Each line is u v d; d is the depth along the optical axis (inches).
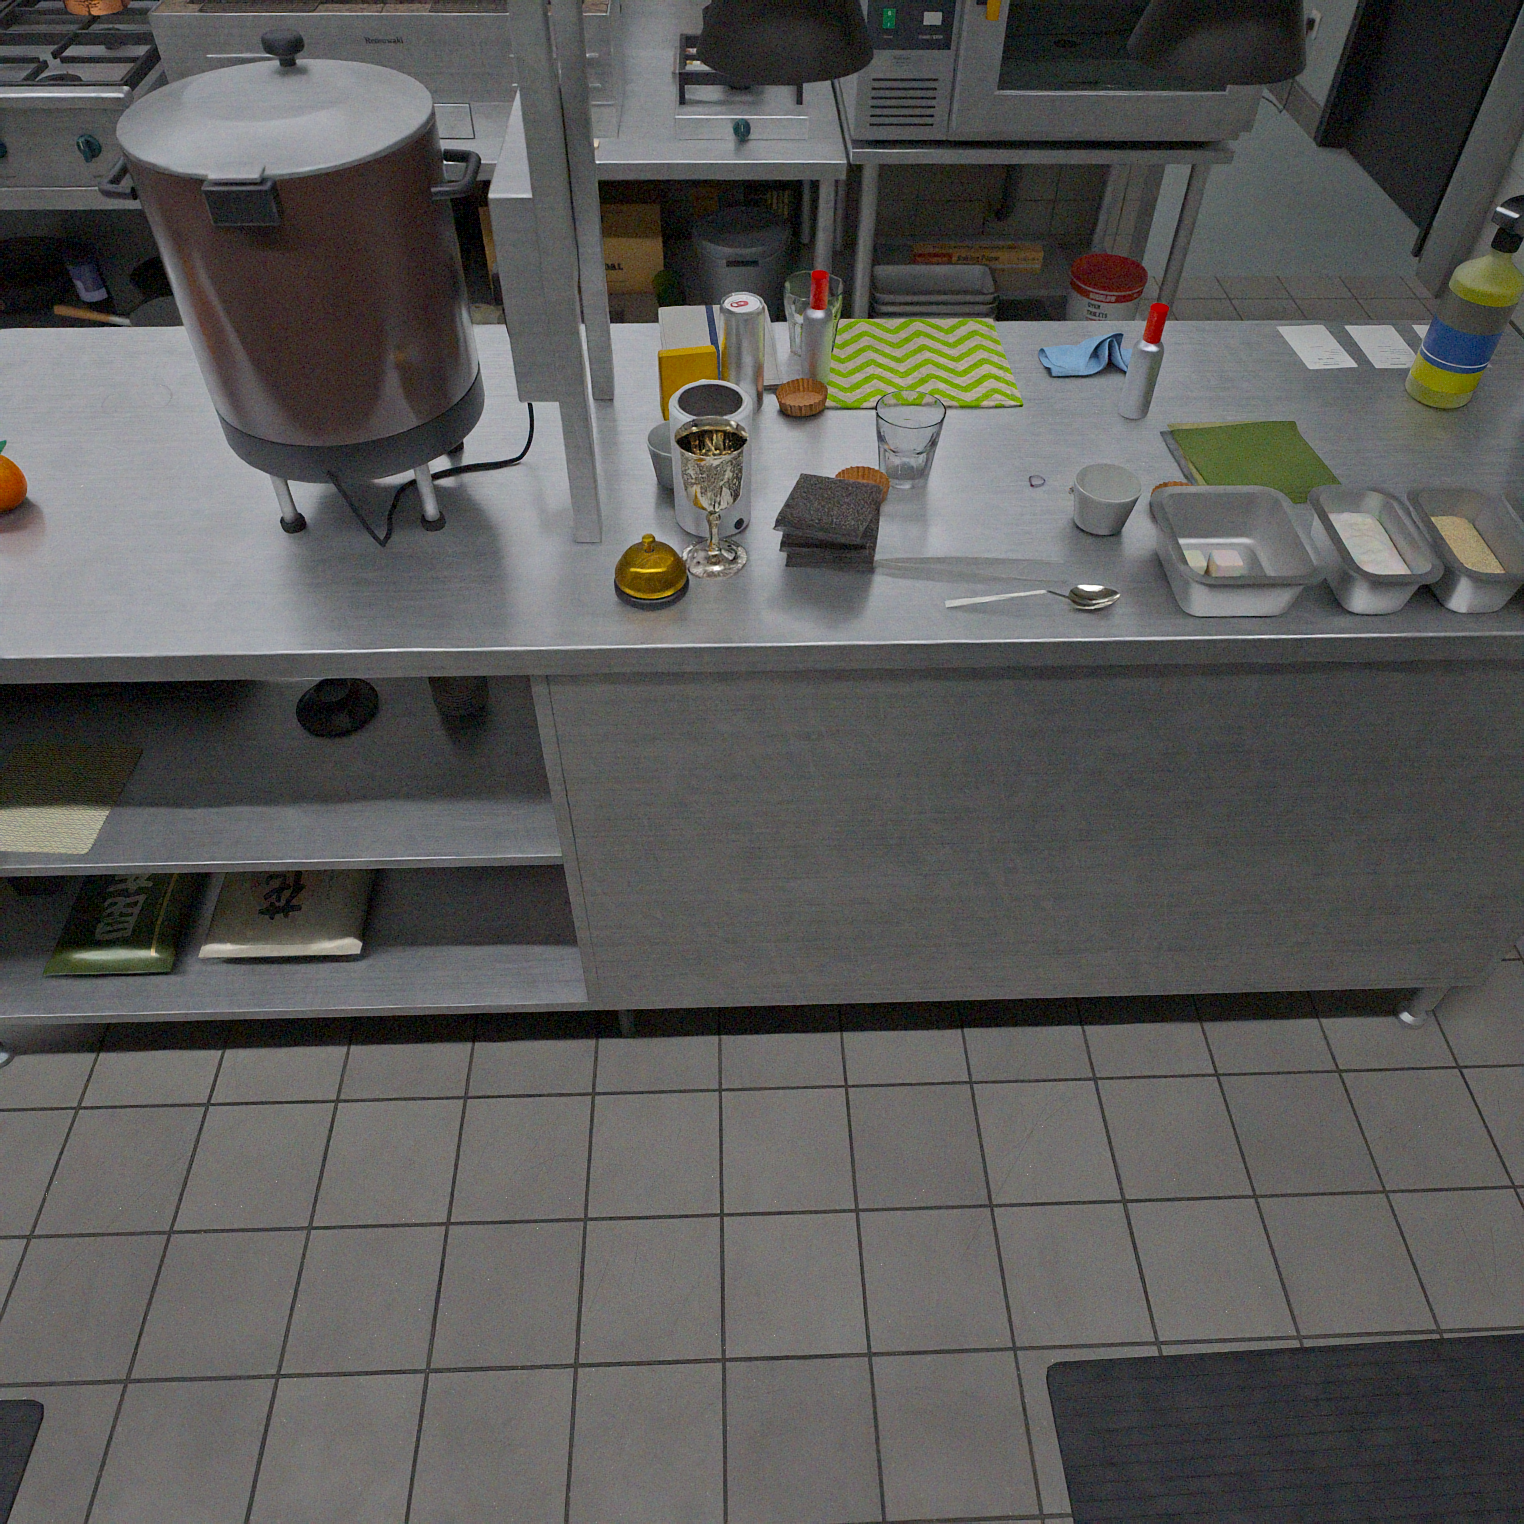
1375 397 64.97
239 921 72.06
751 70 44.38
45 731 67.34
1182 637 51.60
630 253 125.43
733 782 57.79
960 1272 68.18
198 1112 73.96
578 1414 62.97
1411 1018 78.87
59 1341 64.94
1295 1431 62.75
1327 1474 61.43
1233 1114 74.90
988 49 97.03
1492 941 70.86
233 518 56.21
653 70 119.32
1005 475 59.48
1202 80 45.15
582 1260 68.31
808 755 56.59
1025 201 137.44
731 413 54.10
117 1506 59.80
